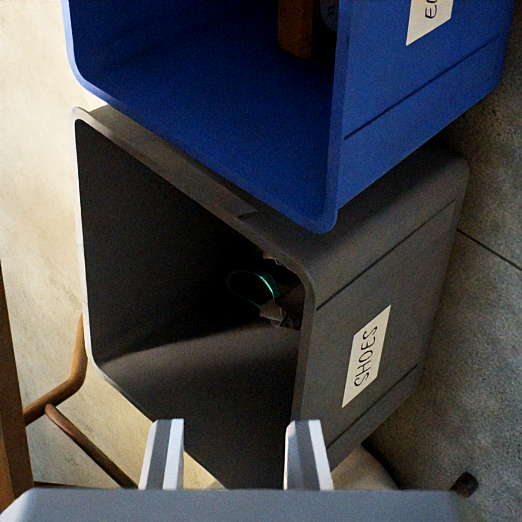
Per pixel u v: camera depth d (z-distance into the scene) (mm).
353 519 215
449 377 1442
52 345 2407
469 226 1283
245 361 1534
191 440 1434
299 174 1052
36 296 2343
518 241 1237
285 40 1132
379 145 992
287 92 1158
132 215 1410
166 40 1237
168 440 272
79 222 1348
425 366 1469
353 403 1321
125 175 1356
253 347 1554
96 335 1497
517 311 1291
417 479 1609
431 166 1210
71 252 2112
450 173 1212
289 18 1112
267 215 1118
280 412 1472
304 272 1047
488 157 1210
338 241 1097
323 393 1227
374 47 910
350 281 1125
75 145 1263
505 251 1259
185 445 1428
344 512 217
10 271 2385
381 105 966
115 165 1333
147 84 1171
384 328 1272
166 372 1515
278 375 1518
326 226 987
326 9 1108
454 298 1361
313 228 1002
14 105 1997
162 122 1118
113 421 2356
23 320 2464
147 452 268
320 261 1074
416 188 1178
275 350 1551
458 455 1508
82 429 2514
